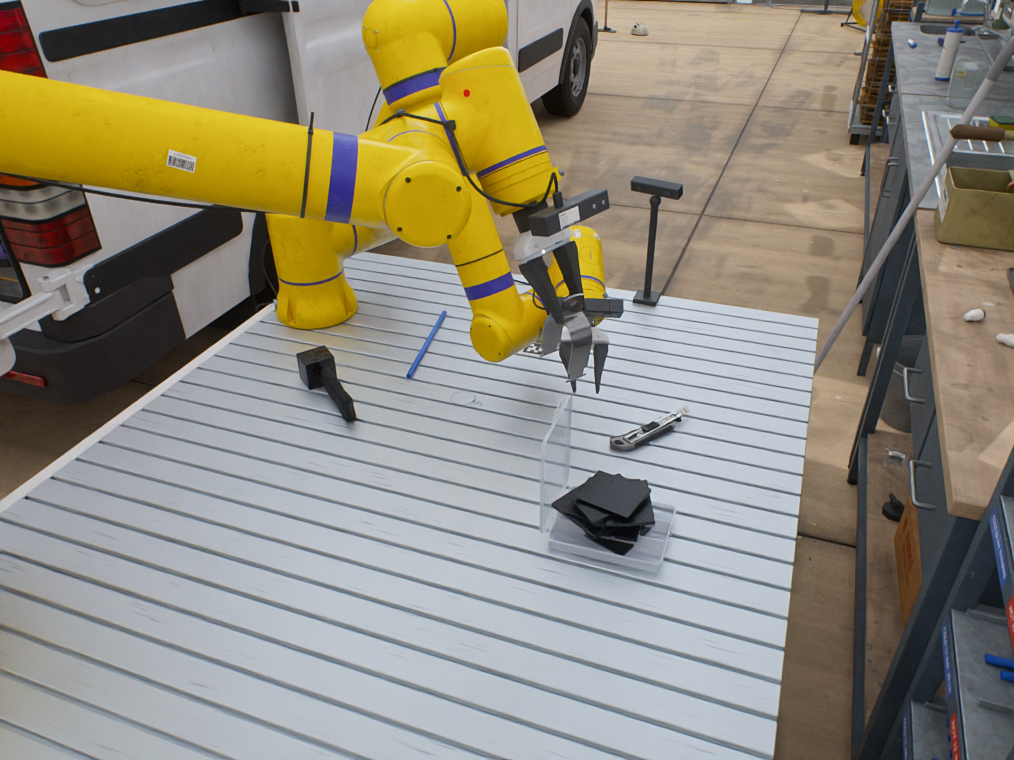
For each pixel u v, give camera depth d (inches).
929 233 74.90
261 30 104.31
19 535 51.22
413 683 41.53
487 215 57.41
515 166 39.03
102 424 111.12
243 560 49.32
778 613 45.10
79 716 40.08
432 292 80.30
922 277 68.34
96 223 85.59
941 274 67.33
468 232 56.75
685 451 58.01
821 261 154.30
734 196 185.68
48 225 79.81
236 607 45.94
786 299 140.84
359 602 46.15
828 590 83.90
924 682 48.53
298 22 99.53
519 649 43.21
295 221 68.82
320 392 65.07
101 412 113.63
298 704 40.51
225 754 38.28
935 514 50.74
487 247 57.31
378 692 41.04
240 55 101.07
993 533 39.31
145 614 45.59
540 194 39.59
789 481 54.80
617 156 212.95
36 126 29.44
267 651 43.31
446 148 36.90
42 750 38.54
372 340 72.17
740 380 66.07
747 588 46.68
